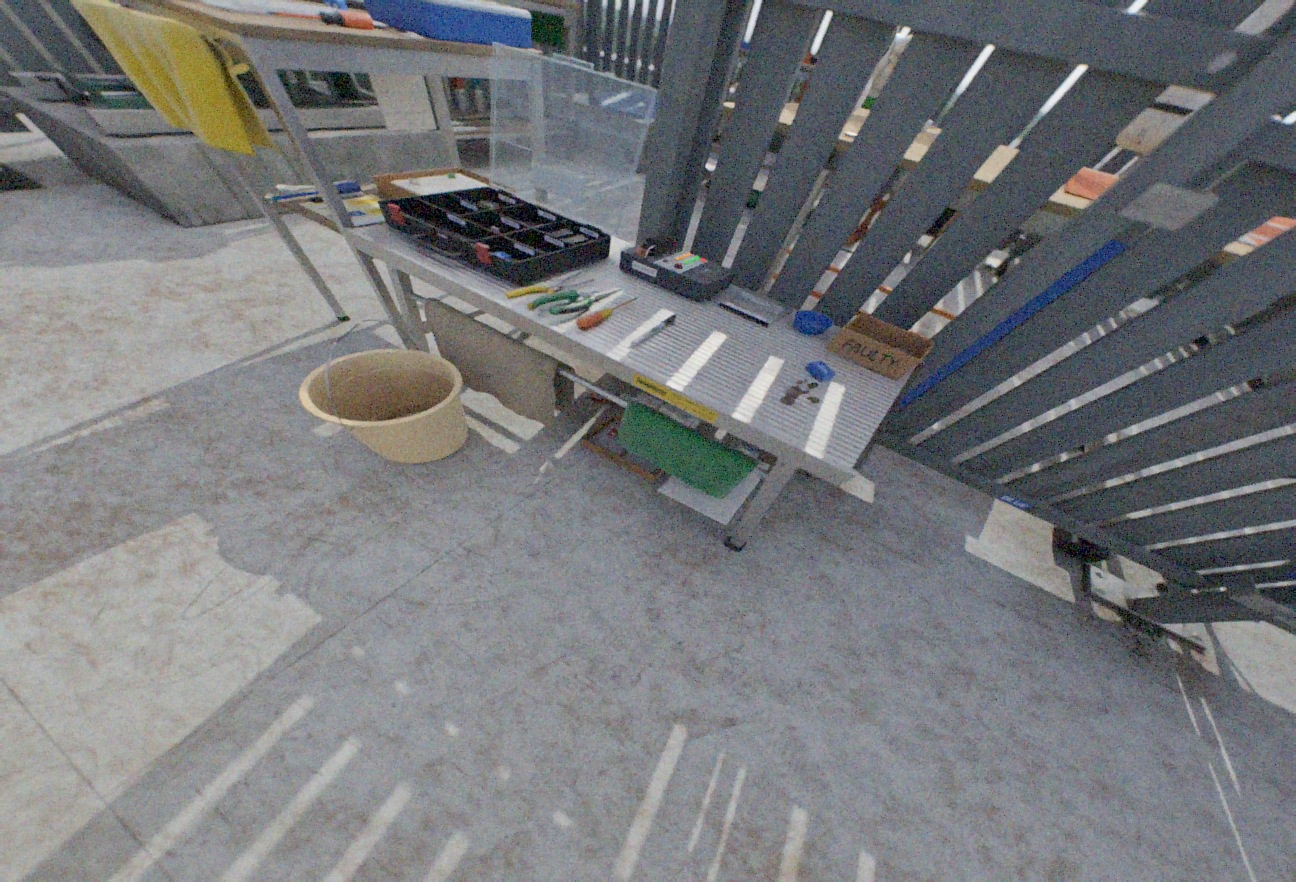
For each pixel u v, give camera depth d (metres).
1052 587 1.017
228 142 0.645
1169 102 1.016
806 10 0.581
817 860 0.609
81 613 0.670
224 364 1.080
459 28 0.730
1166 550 0.911
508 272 0.703
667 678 0.742
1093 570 1.056
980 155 0.598
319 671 0.668
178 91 0.630
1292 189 0.484
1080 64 0.481
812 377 0.673
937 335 0.751
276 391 1.047
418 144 1.857
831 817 0.645
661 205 0.838
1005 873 0.633
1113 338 0.677
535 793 0.609
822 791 0.666
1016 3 0.472
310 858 0.533
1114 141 2.104
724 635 0.810
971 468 1.017
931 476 1.223
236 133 0.640
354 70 0.664
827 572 0.944
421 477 0.943
